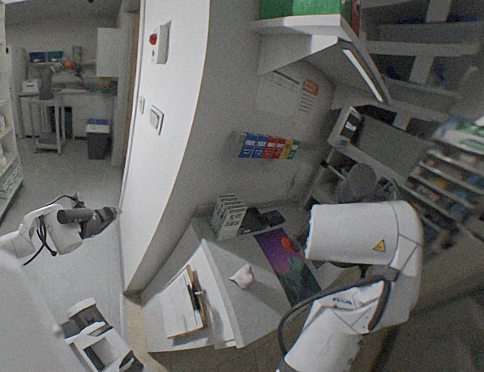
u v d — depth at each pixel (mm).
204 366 388
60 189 1965
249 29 259
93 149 2514
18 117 2984
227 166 435
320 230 71
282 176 448
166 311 493
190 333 334
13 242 317
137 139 987
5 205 1491
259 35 260
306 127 347
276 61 235
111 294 946
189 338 324
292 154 354
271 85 311
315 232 75
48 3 1893
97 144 2467
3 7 1096
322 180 430
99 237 1396
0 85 1431
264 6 197
